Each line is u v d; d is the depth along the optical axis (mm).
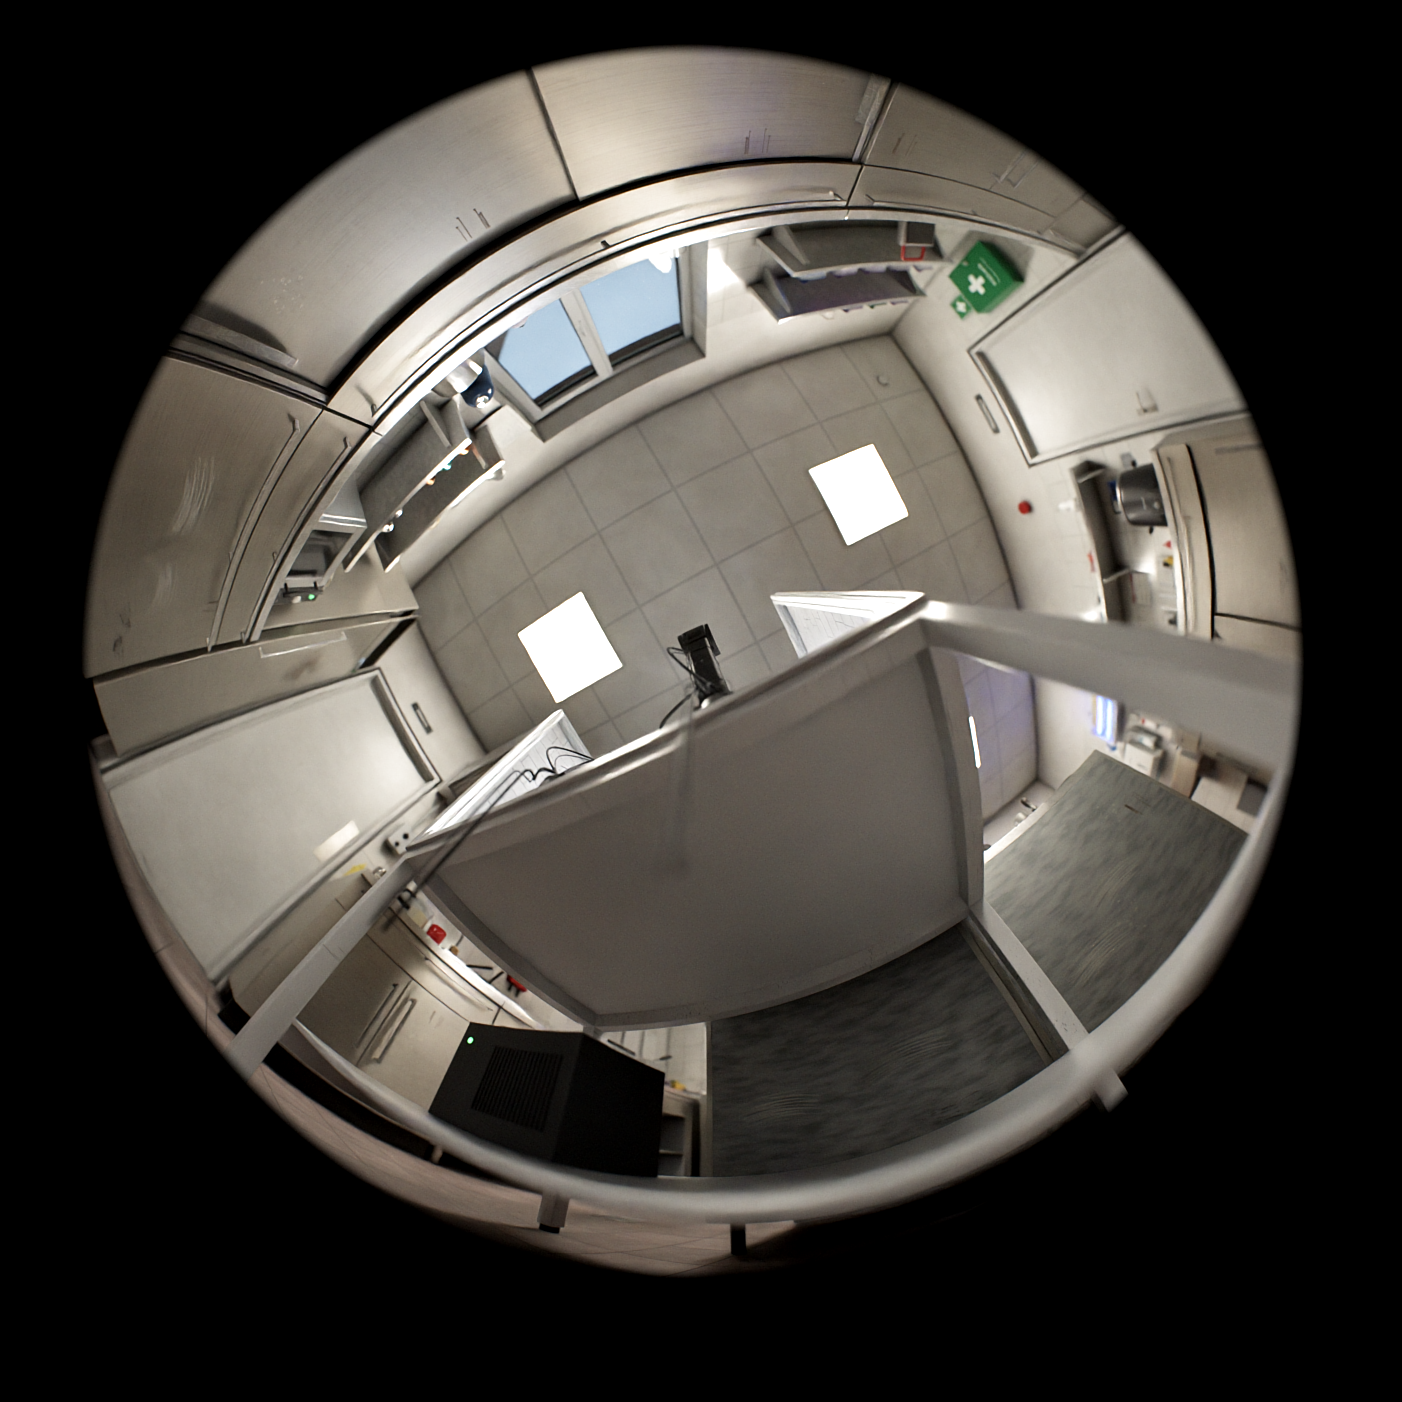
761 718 461
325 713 1403
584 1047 293
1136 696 119
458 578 2397
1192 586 430
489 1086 211
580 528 2320
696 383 1977
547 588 2407
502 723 2626
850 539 2264
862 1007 543
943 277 1036
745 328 1509
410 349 389
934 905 605
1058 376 895
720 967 641
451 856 536
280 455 311
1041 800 2423
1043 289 532
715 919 601
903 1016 460
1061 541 1548
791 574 2355
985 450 1839
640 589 2399
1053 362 861
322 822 1096
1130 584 1044
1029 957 337
